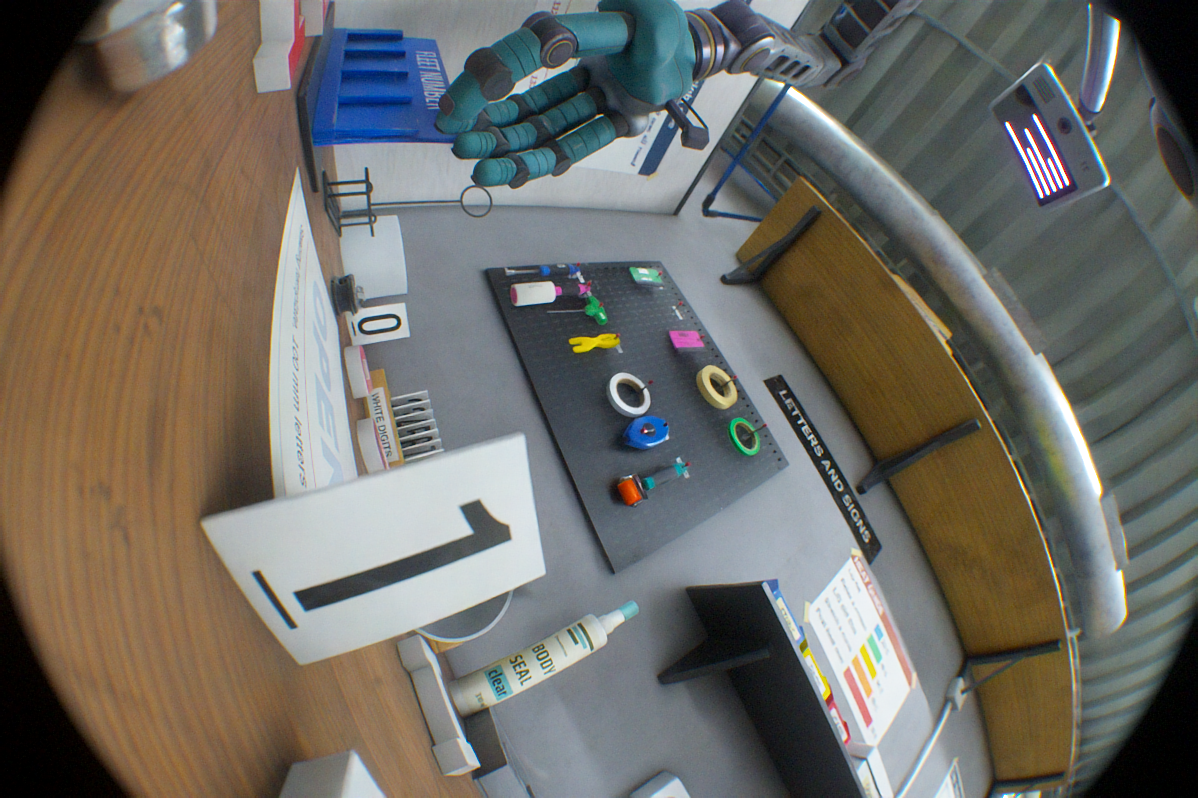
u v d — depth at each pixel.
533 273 0.932
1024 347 0.973
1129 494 0.850
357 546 0.082
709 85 0.940
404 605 0.094
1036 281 1.267
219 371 0.086
